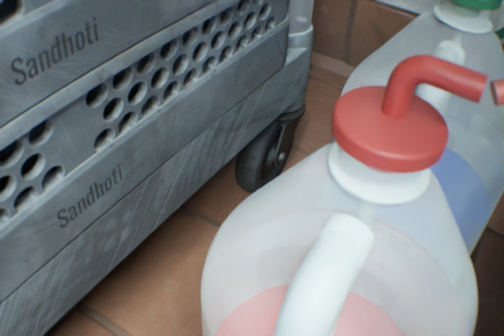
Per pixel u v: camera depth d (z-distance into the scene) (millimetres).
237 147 451
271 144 557
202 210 573
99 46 257
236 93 406
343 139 194
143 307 478
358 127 193
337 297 194
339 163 214
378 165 188
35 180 260
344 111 200
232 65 382
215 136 409
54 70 238
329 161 217
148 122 323
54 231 285
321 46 799
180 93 343
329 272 194
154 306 480
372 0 708
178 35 310
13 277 268
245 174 539
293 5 456
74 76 251
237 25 376
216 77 370
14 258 264
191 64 341
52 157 265
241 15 368
